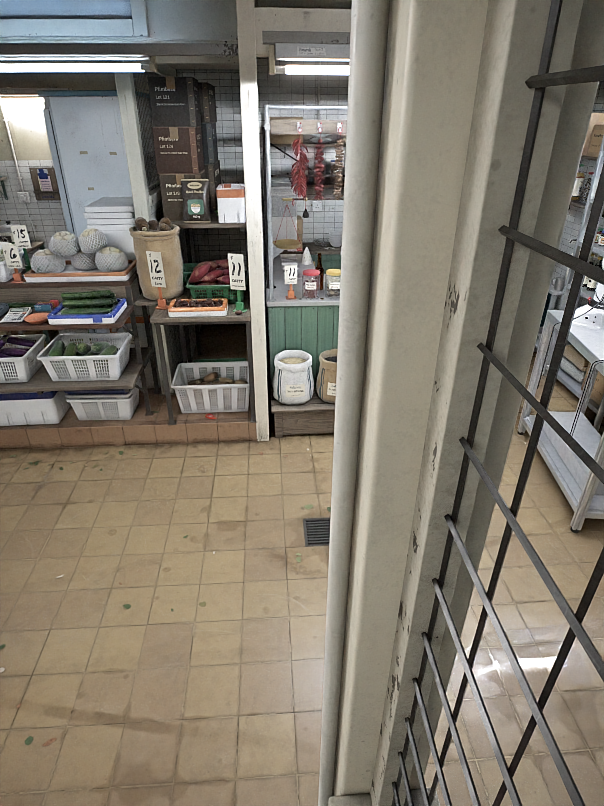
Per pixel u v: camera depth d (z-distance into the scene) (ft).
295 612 7.083
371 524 0.998
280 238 11.735
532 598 7.299
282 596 7.320
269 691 6.094
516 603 7.223
